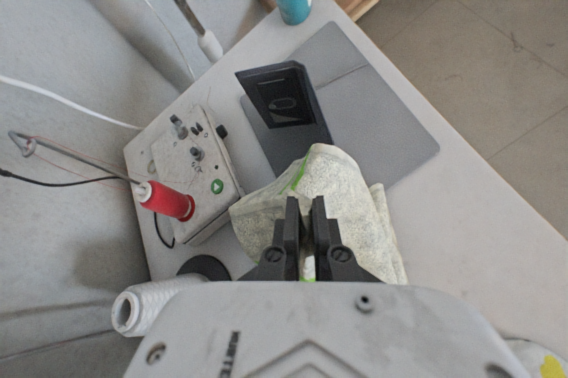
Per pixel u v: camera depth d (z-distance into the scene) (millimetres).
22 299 243
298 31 391
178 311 75
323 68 352
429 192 268
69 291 280
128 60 745
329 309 69
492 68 959
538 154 844
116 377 279
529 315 219
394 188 282
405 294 71
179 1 581
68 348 254
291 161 333
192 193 323
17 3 452
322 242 115
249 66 409
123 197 431
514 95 911
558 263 221
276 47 398
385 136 297
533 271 225
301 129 340
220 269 326
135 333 224
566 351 207
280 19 411
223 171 315
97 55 599
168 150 358
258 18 995
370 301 67
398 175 280
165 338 68
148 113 684
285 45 393
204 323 70
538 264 225
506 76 936
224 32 967
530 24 954
